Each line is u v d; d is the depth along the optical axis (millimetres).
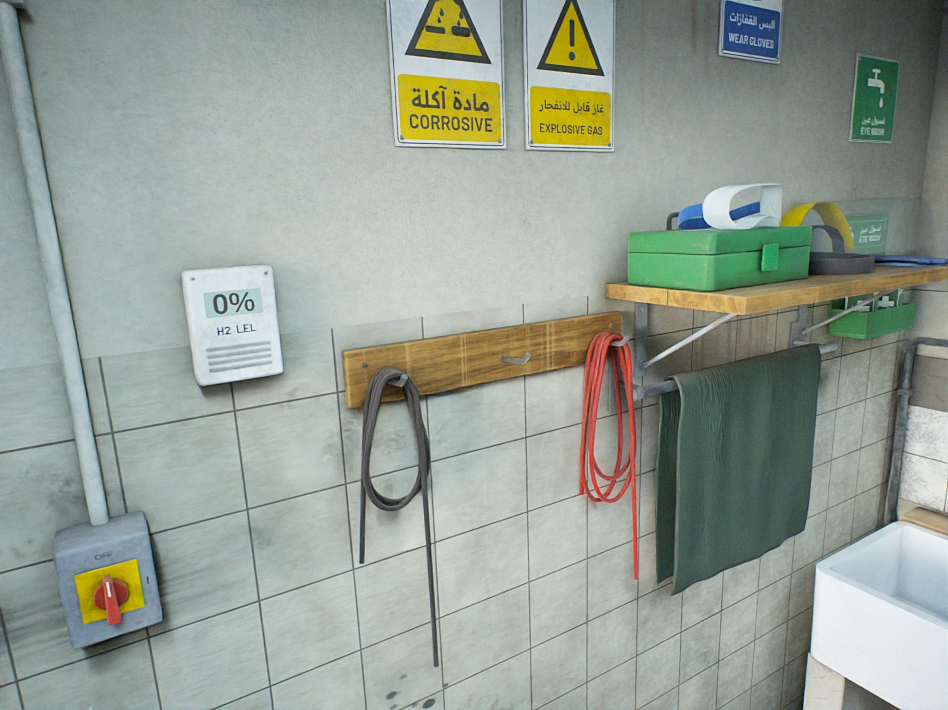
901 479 1913
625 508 1338
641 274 1123
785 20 1340
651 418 1332
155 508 843
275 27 820
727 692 1675
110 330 780
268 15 813
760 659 1736
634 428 1220
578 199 1130
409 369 987
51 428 765
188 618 892
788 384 1377
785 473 1433
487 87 992
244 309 823
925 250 1778
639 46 1144
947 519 1805
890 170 1658
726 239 1004
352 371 937
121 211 765
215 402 861
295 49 837
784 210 1450
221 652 926
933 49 1668
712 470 1281
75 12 709
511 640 1229
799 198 1472
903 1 1557
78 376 752
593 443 1159
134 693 870
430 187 974
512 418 1136
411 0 904
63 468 779
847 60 1478
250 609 938
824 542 1812
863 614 1512
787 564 1725
